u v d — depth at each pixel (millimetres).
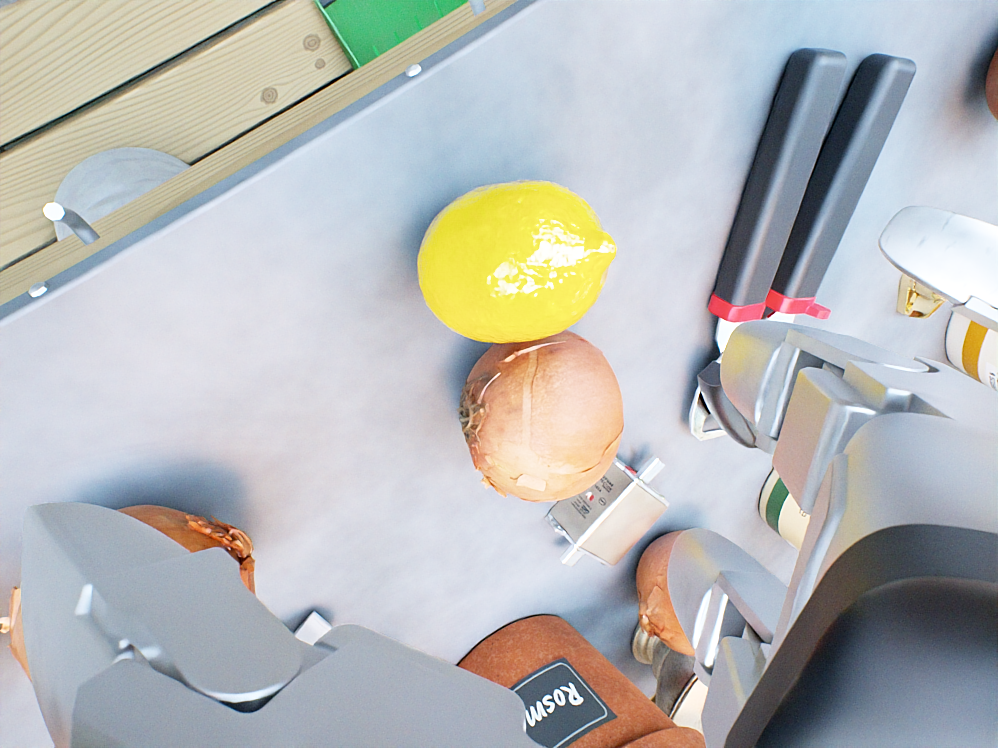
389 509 355
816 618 59
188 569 86
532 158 294
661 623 455
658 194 338
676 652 509
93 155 785
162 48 773
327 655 81
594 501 407
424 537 379
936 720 51
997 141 452
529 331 252
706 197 355
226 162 365
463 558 404
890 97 354
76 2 724
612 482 405
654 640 546
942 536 59
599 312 359
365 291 287
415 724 70
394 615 399
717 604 169
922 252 246
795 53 330
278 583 344
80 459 265
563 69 281
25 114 747
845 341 148
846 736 53
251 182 245
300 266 268
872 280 465
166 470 284
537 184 247
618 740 385
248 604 82
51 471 262
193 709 67
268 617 80
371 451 331
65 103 757
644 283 364
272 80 837
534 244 235
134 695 68
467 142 276
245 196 246
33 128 756
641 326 380
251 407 288
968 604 58
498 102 275
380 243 279
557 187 248
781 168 344
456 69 260
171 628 76
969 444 81
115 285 241
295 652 76
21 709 309
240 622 79
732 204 367
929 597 59
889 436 84
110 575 83
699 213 358
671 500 483
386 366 310
